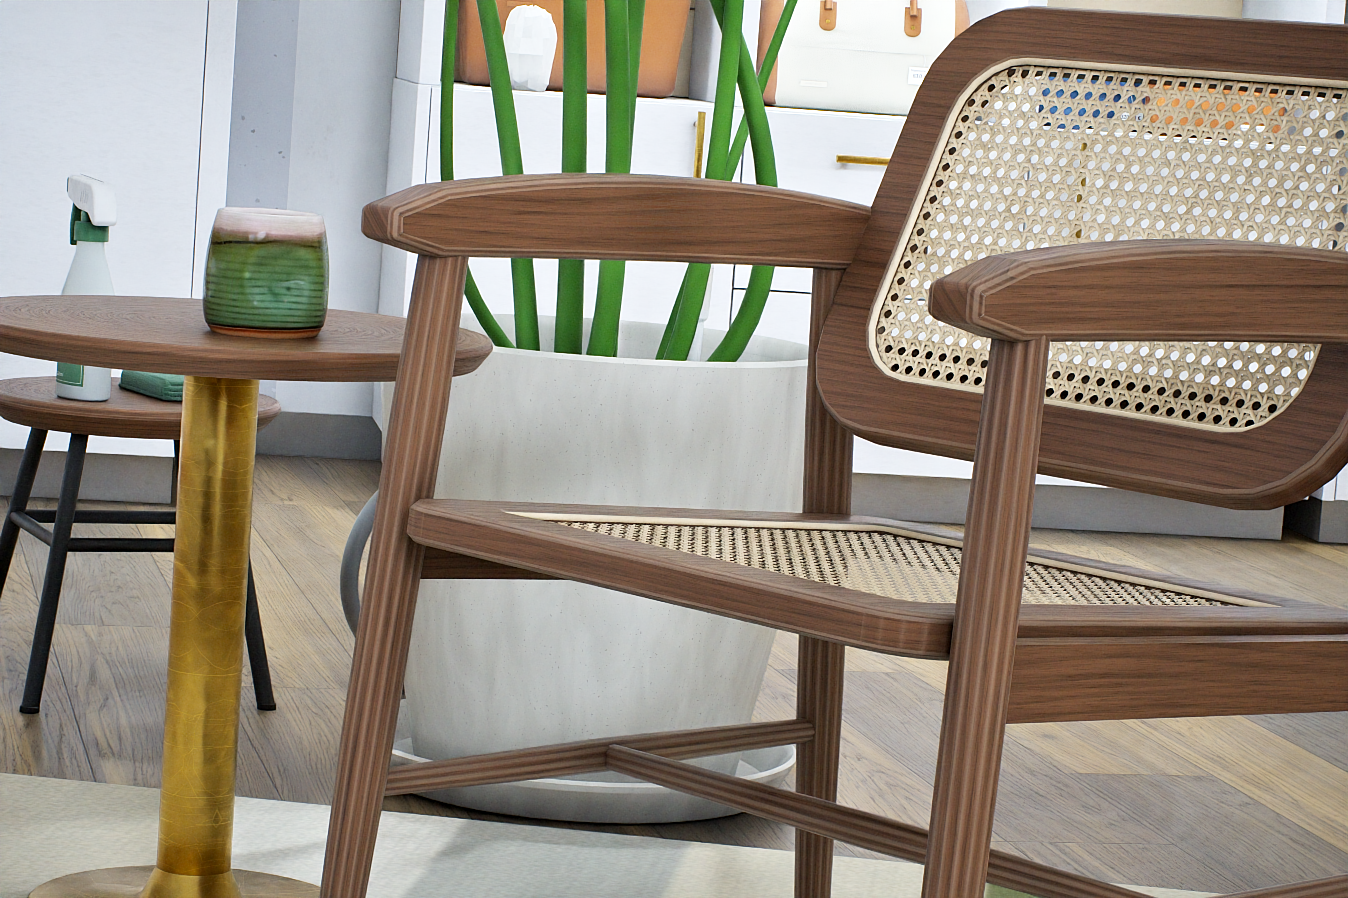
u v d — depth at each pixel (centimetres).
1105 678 198.0
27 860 279.0
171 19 473.5
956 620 191.3
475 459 306.5
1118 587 229.5
